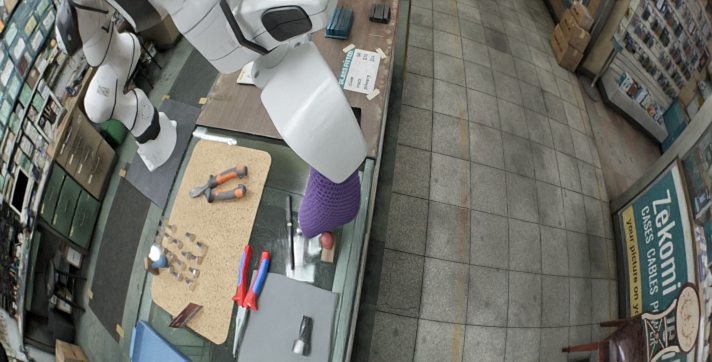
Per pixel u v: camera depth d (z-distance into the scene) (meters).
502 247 1.459
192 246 0.525
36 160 0.718
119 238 1.414
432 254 1.453
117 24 1.372
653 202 0.980
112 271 1.304
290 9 0.128
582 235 1.462
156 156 0.701
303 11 0.131
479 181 1.634
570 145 1.778
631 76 1.772
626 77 1.629
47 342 0.626
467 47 2.163
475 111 1.863
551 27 2.520
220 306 0.478
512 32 2.340
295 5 0.128
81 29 0.204
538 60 2.189
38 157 0.729
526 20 2.491
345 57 0.754
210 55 0.151
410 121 1.809
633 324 0.735
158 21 0.148
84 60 1.228
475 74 2.024
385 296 1.366
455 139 1.757
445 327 1.292
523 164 1.690
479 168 1.671
